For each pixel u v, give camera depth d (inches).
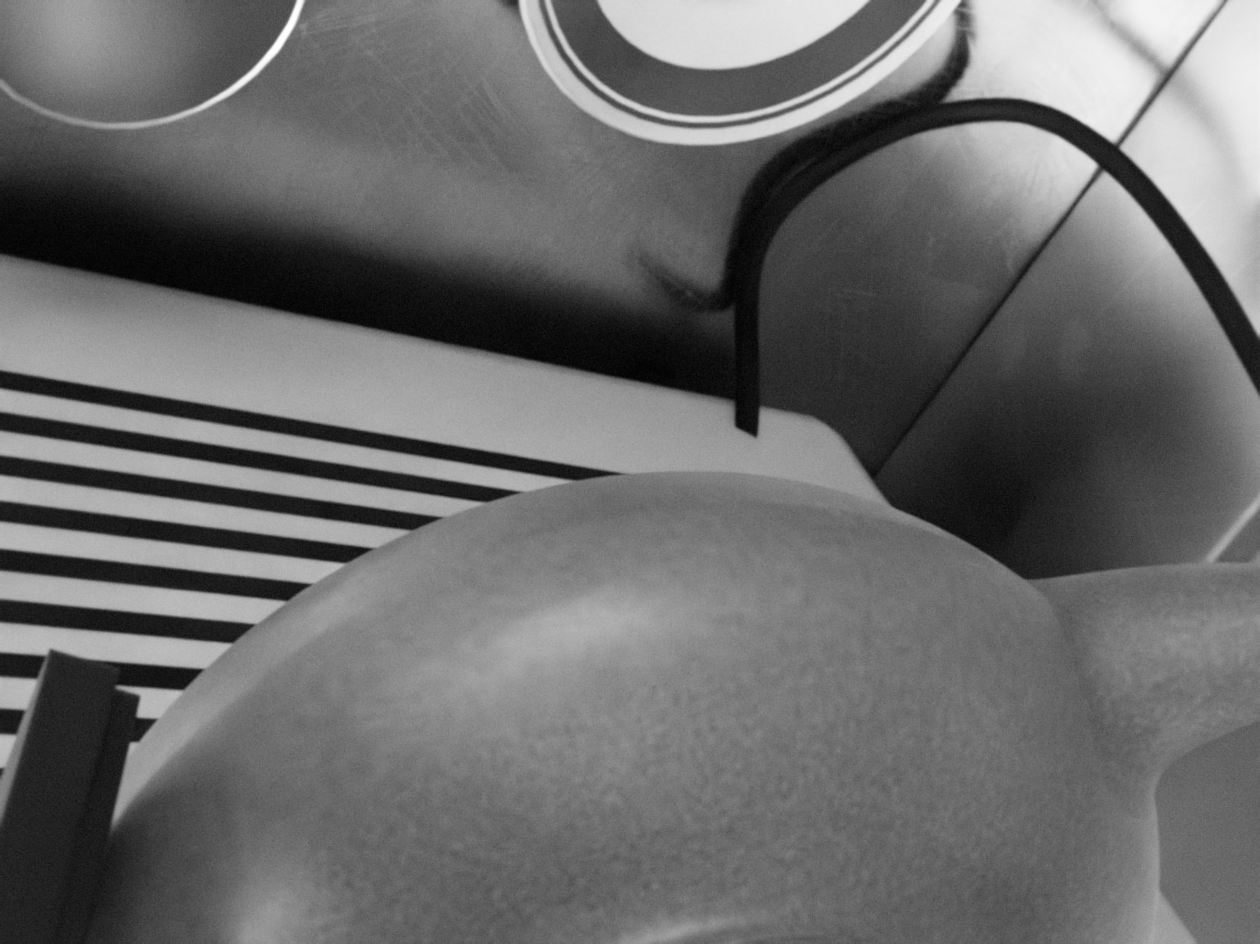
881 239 21.96
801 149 20.67
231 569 15.24
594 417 19.63
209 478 15.92
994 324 23.41
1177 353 21.50
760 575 6.58
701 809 6.51
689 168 20.26
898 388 23.67
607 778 6.40
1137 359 21.87
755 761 6.53
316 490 16.51
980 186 22.02
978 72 20.92
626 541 6.54
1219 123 21.46
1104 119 22.09
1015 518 22.84
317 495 16.46
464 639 6.37
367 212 19.09
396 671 6.35
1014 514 22.85
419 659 6.36
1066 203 22.73
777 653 6.53
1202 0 21.49
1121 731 7.34
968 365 23.62
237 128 17.95
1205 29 21.79
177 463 15.86
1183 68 21.88
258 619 14.97
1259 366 18.50
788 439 21.30
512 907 6.43
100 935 6.54
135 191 17.96
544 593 6.43
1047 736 7.07
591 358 21.45
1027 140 21.84
